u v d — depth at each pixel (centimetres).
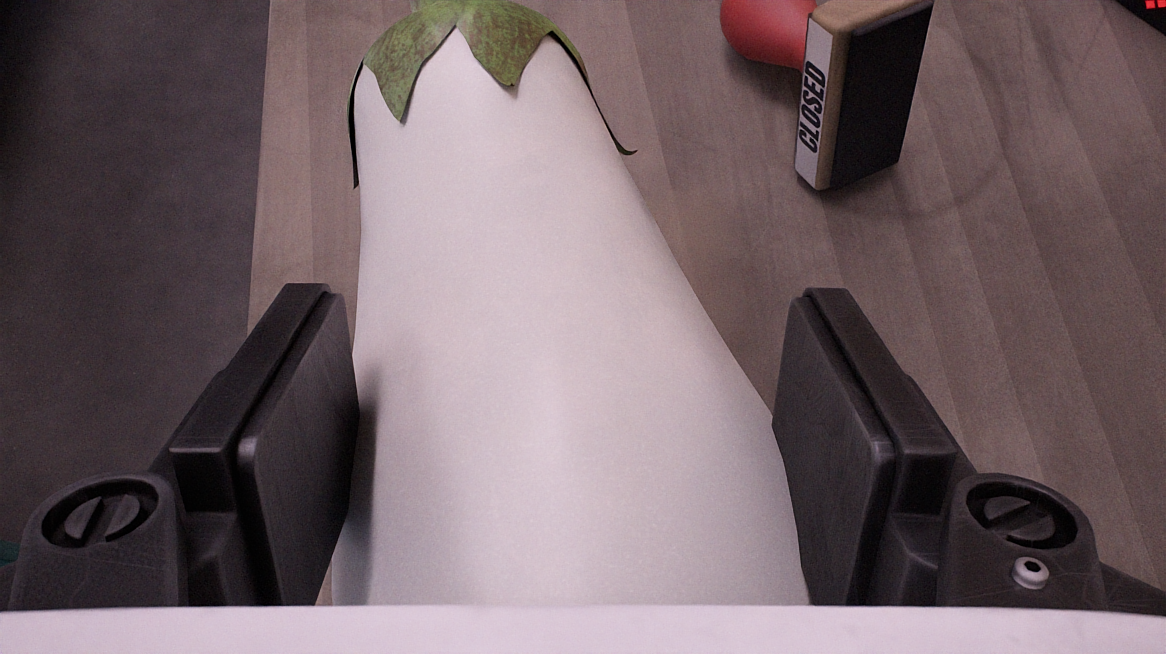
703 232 27.5
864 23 23.0
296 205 27.5
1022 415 25.4
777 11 27.1
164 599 6.6
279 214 27.4
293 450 9.4
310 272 26.7
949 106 29.6
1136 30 31.0
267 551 8.7
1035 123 29.4
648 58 30.1
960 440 25.1
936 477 8.3
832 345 10.2
